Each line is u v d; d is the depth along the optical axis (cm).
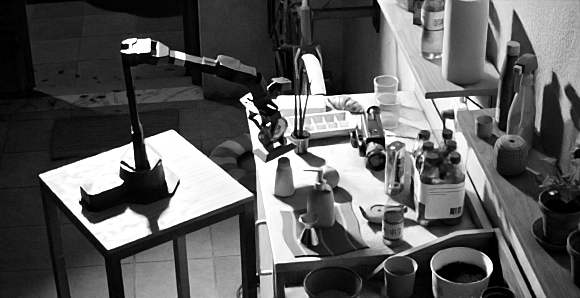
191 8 561.4
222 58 309.7
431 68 289.6
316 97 367.8
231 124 545.2
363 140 335.1
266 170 334.9
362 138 336.3
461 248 289.3
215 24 548.6
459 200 303.3
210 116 552.5
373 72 478.8
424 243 300.8
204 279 436.8
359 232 305.3
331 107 368.8
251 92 310.7
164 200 317.5
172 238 308.5
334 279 288.7
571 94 234.5
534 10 255.5
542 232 221.5
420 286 290.7
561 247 214.3
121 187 315.5
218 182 325.6
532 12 257.0
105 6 676.8
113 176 318.9
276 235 305.3
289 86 318.2
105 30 645.5
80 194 316.8
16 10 553.3
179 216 310.3
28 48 564.1
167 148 343.1
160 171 319.9
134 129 313.2
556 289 205.7
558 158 245.9
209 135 536.1
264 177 331.5
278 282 335.8
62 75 595.4
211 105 562.6
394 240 298.6
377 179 329.5
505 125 257.7
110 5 678.0
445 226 307.6
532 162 246.0
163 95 572.9
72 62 609.1
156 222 307.9
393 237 298.0
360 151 331.5
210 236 462.8
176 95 572.7
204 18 546.2
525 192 235.3
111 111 558.7
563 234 215.3
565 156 241.0
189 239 460.8
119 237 301.7
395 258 288.1
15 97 573.5
